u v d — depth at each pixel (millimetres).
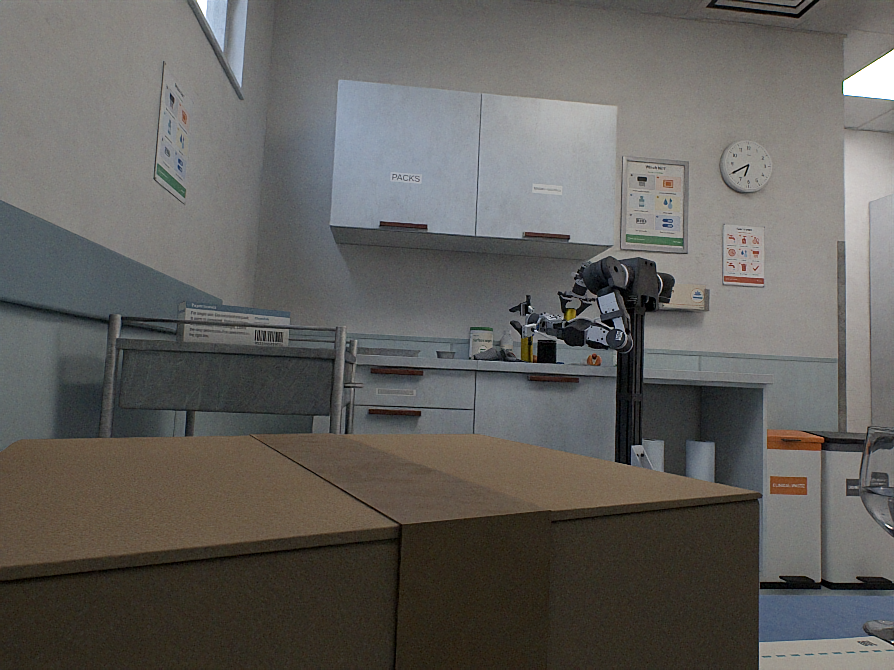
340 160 2329
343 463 231
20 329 941
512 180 2400
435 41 2741
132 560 115
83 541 121
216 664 121
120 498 160
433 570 146
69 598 109
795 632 563
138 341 1078
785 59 2932
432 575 146
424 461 250
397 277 2643
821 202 2898
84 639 110
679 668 191
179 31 1546
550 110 2439
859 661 380
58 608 109
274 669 127
